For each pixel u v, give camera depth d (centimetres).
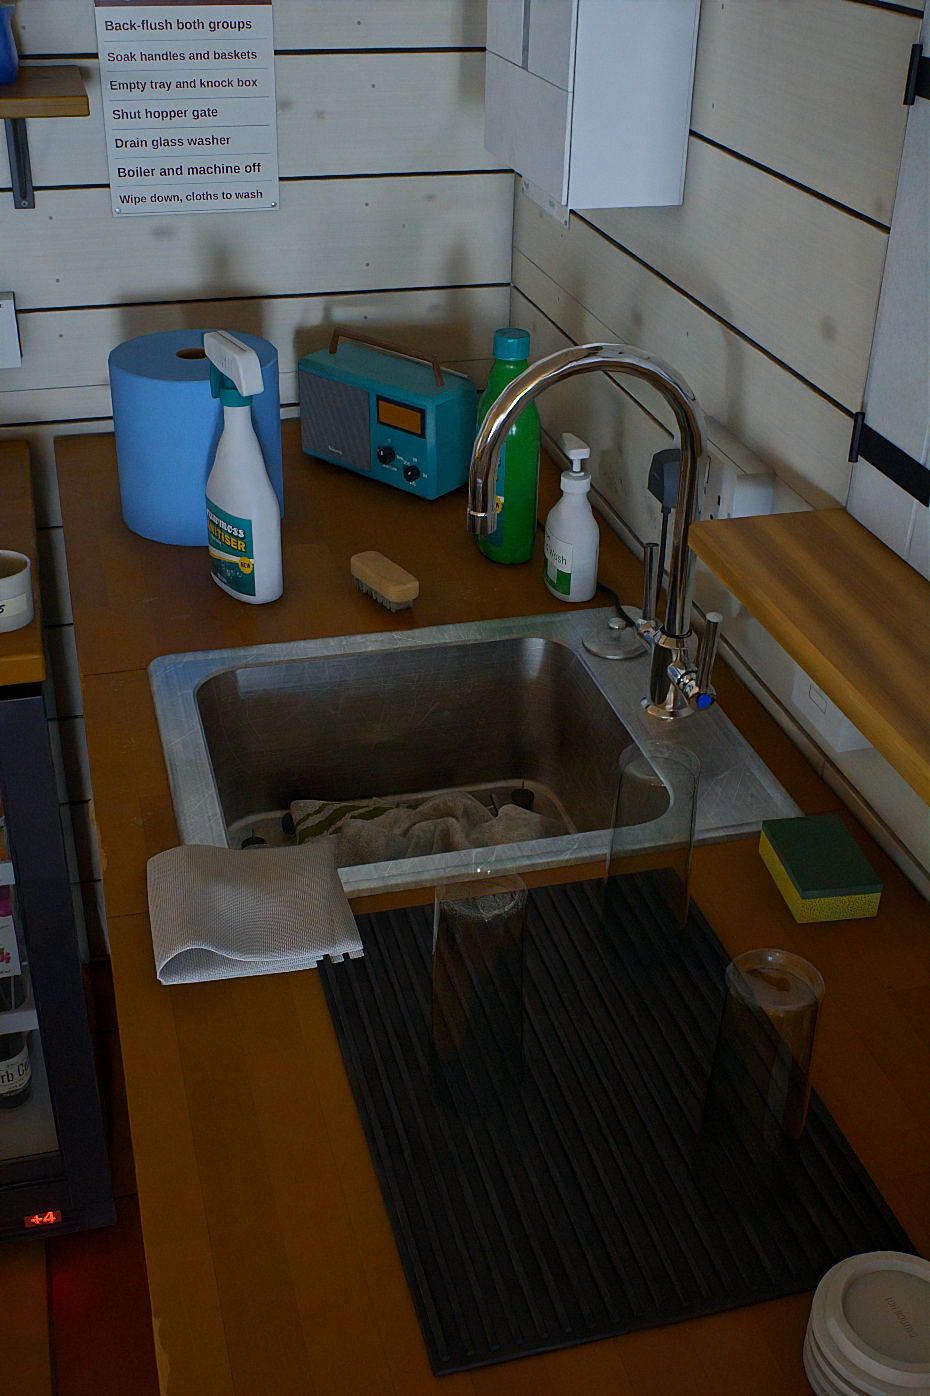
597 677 149.7
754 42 132.5
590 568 161.9
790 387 133.7
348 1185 94.8
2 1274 195.1
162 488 170.5
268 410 171.3
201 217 193.8
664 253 157.1
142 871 121.7
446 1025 106.8
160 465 169.1
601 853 124.6
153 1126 98.6
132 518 175.6
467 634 156.7
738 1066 104.0
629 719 143.0
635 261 165.0
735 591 116.1
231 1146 97.3
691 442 130.3
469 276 207.2
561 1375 83.6
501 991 109.3
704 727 142.1
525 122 155.7
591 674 150.7
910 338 111.9
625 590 166.7
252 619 158.9
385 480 188.4
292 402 209.3
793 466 134.9
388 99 192.7
